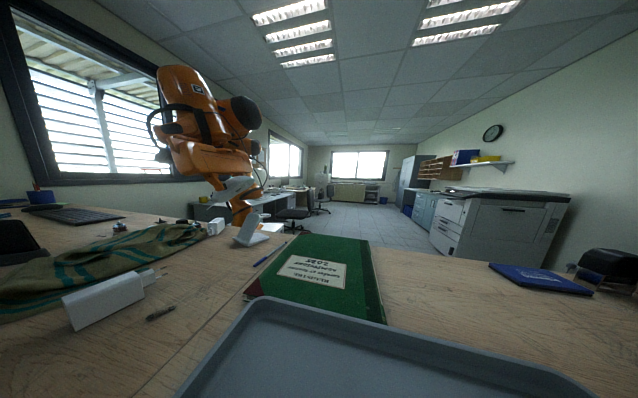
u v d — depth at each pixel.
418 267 0.379
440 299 0.280
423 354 0.186
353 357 0.184
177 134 0.258
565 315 0.254
